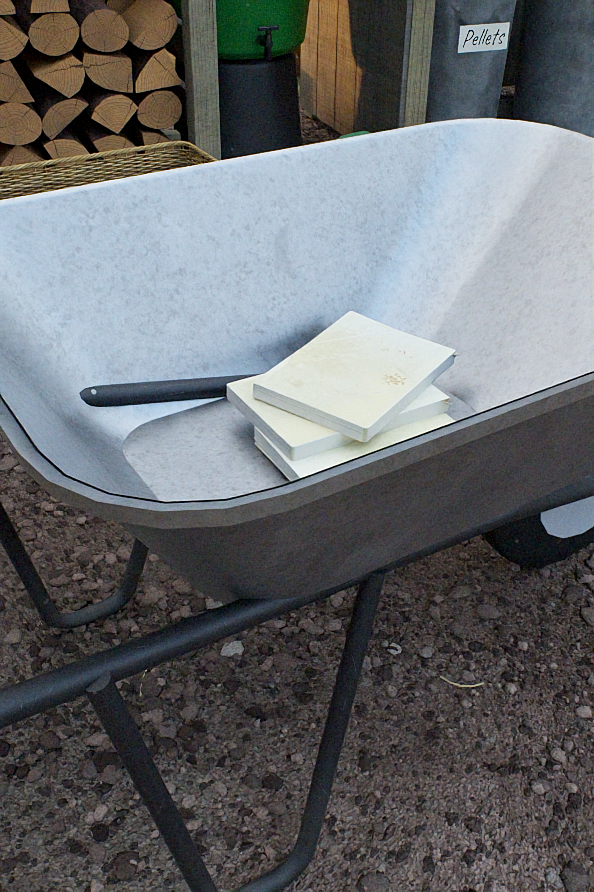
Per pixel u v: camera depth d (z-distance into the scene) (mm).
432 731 1123
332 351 1097
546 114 3120
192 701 1158
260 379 1039
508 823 1028
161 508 567
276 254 1157
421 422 1049
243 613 759
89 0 2319
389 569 862
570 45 2971
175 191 1082
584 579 1350
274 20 2714
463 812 1039
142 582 1341
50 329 1025
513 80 3627
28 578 1168
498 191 1244
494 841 1010
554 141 1233
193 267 1105
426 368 1075
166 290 1092
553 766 1090
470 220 1246
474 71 2841
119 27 2254
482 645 1247
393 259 1241
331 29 2986
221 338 1134
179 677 1195
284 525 646
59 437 804
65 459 714
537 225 1191
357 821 1028
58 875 973
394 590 1332
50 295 1025
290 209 1159
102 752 1094
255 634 1259
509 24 2788
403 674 1204
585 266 1121
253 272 1144
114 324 1066
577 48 2970
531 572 1368
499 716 1150
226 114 2858
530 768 1088
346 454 992
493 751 1107
